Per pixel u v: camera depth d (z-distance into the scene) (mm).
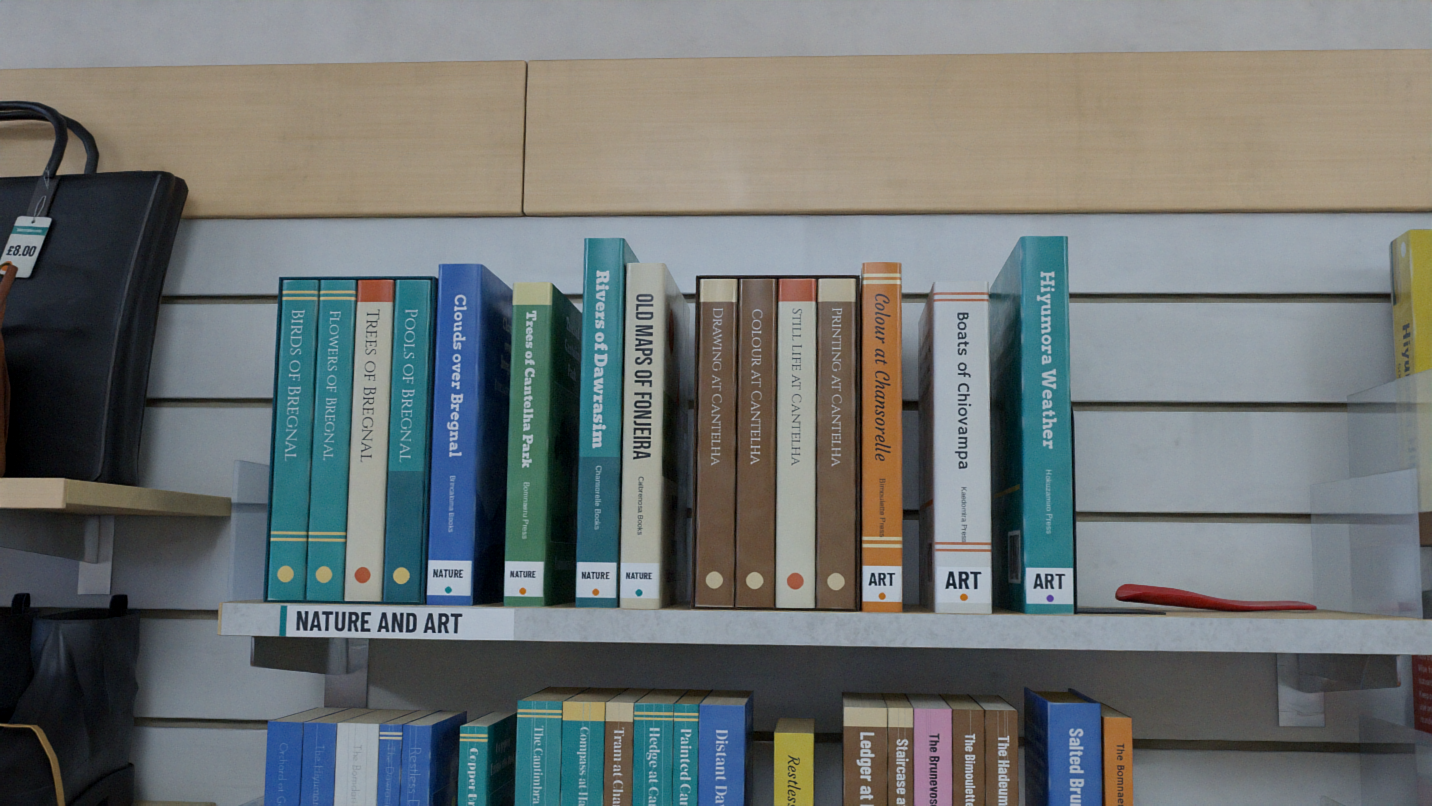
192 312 1357
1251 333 1281
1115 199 1293
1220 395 1277
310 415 1103
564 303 1155
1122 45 1339
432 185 1342
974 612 1047
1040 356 1066
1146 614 1064
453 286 1105
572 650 1292
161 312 1359
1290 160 1285
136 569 1331
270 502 1098
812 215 1324
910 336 1304
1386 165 1278
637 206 1325
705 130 1328
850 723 1064
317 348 1109
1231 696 1245
